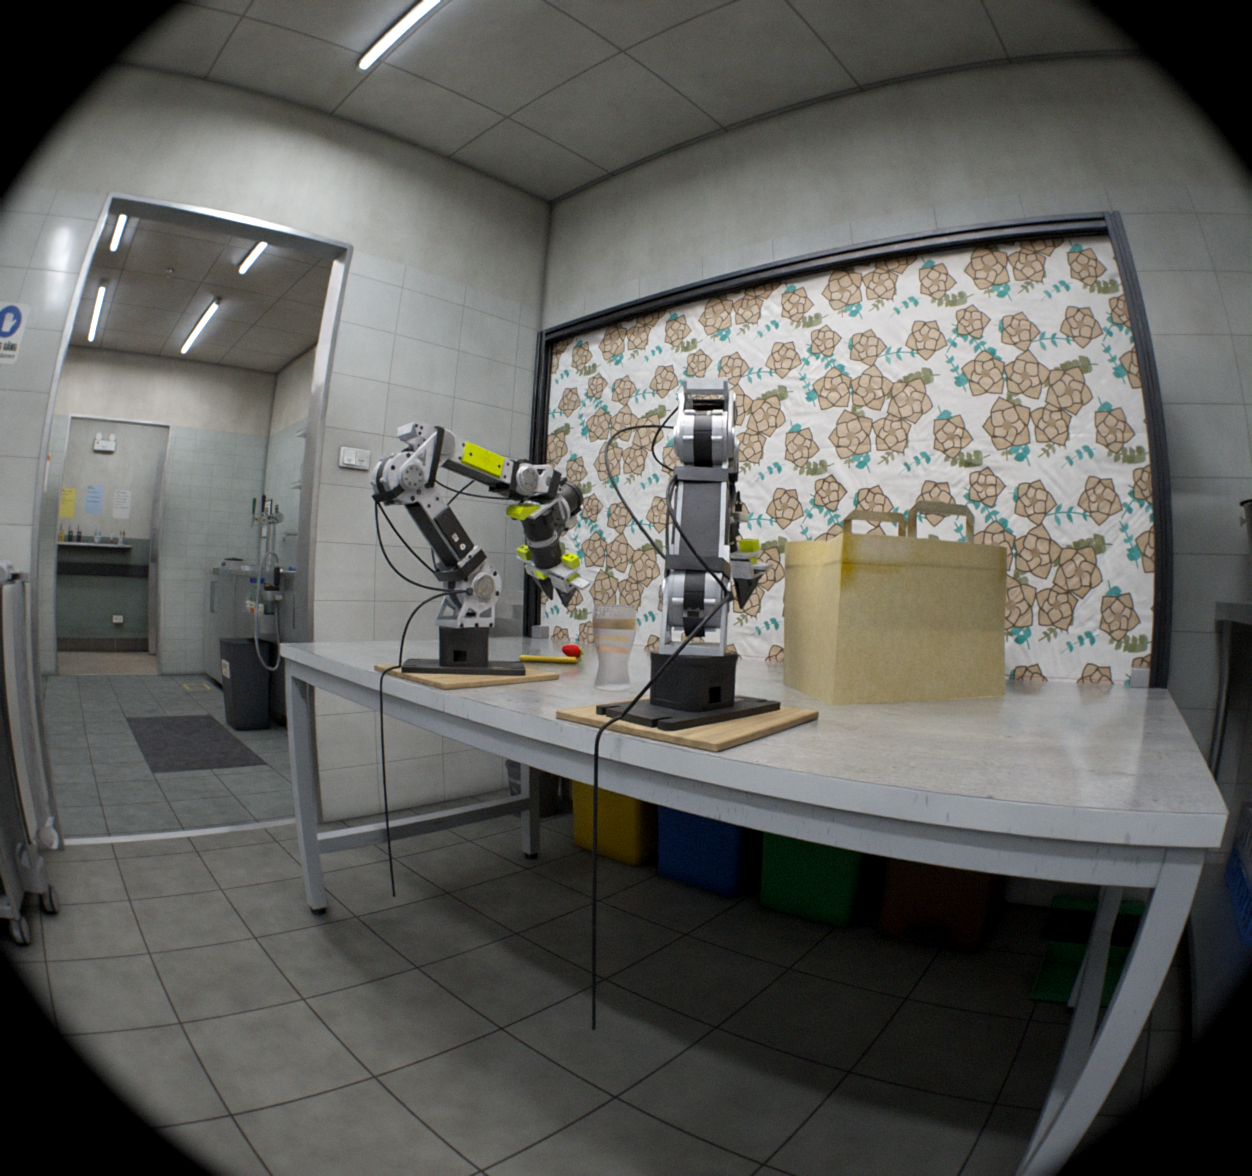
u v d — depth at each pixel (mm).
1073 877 420
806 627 1069
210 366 4756
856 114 1856
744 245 2177
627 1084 917
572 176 2609
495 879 1820
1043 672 1121
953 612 966
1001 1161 561
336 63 1622
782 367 1528
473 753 2625
